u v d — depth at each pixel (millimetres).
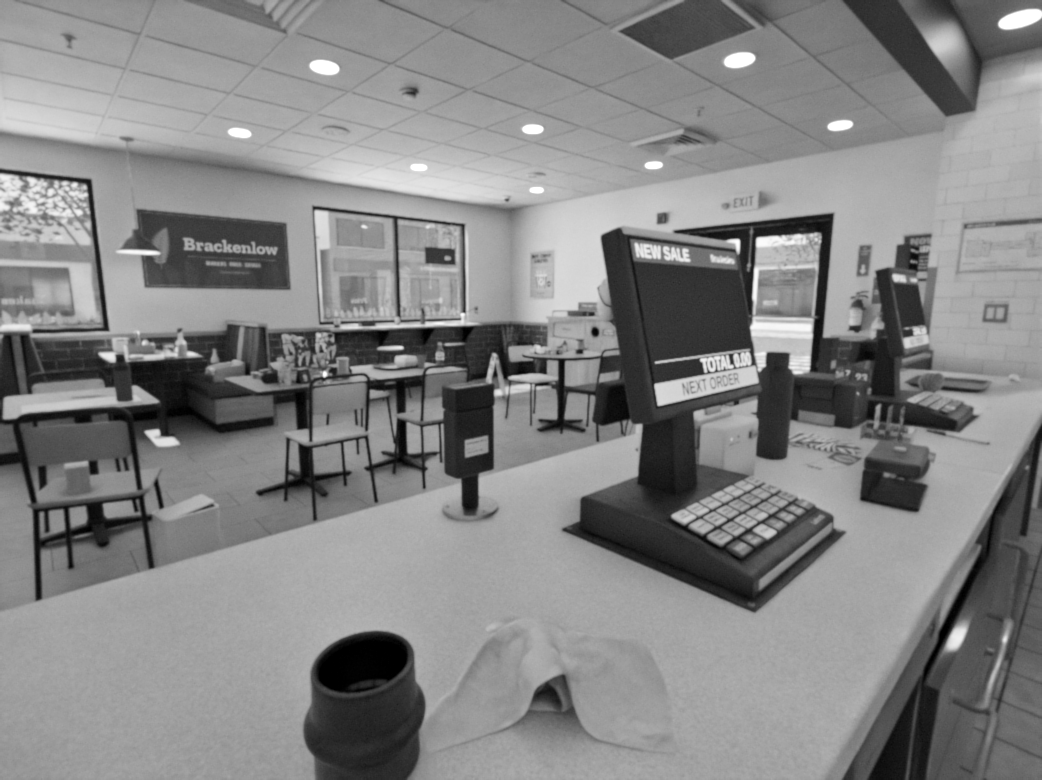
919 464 937
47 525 2966
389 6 2689
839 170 5273
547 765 428
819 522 814
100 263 5371
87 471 2315
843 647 574
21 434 2087
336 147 5188
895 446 1049
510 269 8954
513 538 835
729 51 3177
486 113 4238
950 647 1011
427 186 6965
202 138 4904
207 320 6025
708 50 3165
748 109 4141
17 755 436
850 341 5353
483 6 2688
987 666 1541
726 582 679
